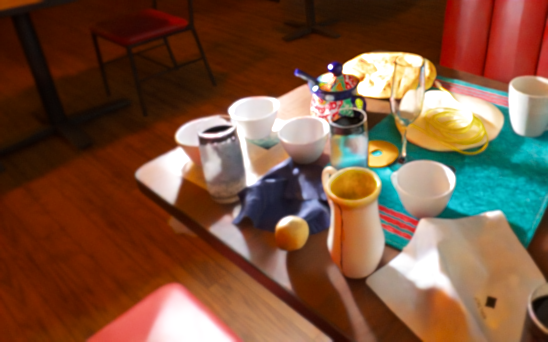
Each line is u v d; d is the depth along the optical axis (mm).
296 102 1114
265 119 936
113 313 1466
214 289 1537
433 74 1201
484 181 834
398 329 585
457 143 919
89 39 3615
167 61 3218
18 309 1484
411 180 787
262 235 730
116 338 906
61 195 1973
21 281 1581
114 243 1726
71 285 1563
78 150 2268
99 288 1550
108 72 3068
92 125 2474
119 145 2301
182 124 2469
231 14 4137
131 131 2415
